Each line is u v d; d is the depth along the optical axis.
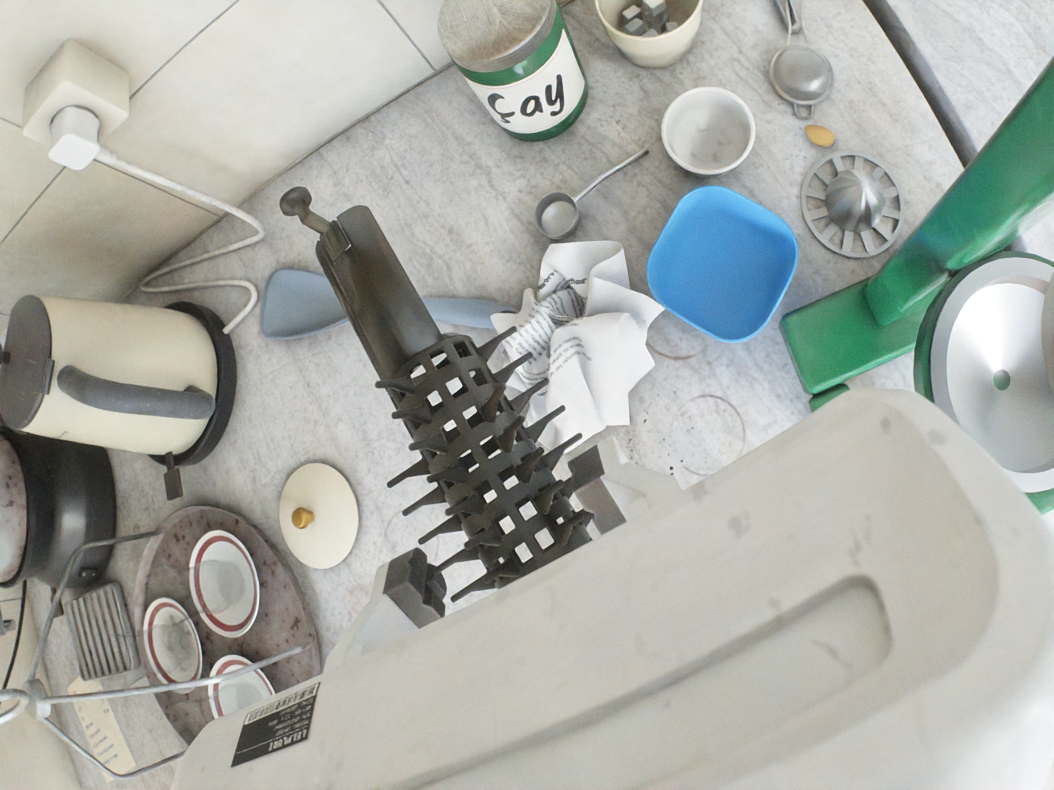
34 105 0.335
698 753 0.073
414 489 0.520
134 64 0.387
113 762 0.643
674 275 0.456
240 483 0.585
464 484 0.168
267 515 0.571
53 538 0.576
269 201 0.603
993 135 0.172
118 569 0.647
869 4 0.448
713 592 0.090
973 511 0.066
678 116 0.452
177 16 0.367
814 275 0.429
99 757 0.654
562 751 0.085
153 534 0.593
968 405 0.255
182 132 0.482
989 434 0.250
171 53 0.396
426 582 0.172
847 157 0.425
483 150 0.525
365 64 0.504
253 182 0.597
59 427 0.438
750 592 0.086
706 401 0.449
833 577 0.079
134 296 0.669
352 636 0.151
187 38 0.391
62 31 0.324
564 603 0.107
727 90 0.459
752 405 0.438
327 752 0.108
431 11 0.472
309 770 0.106
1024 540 0.058
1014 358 0.254
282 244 0.591
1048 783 0.955
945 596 0.063
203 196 0.487
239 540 0.576
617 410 0.458
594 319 0.426
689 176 0.465
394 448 0.529
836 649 0.072
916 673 0.057
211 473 0.600
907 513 0.078
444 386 0.172
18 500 0.531
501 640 0.109
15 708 0.345
